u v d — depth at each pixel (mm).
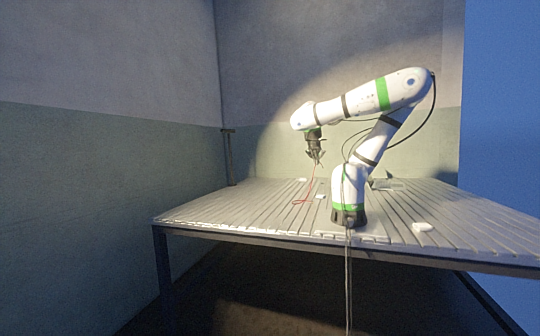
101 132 1159
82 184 1067
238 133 2367
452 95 1695
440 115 1737
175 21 1721
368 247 713
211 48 2220
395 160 1886
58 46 986
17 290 844
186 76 1836
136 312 1337
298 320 1225
